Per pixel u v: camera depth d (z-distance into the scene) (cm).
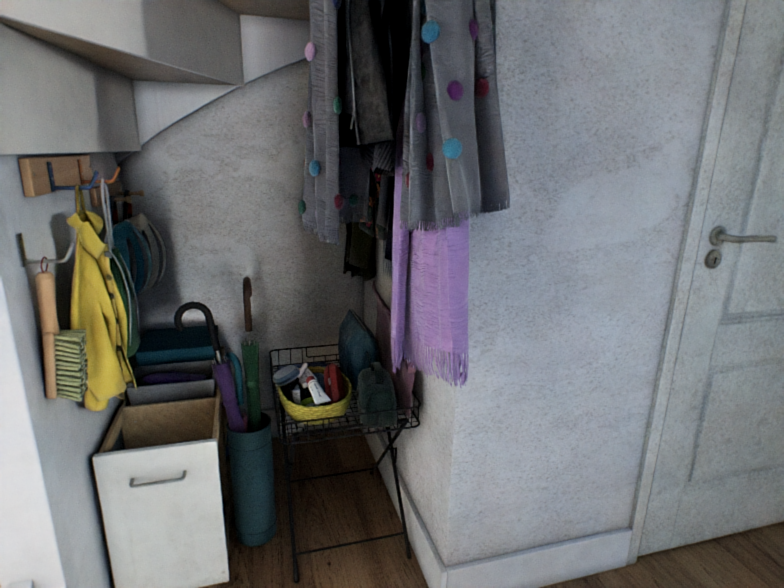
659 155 121.4
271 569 154.8
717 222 131.1
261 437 153.8
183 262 195.0
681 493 157.7
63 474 111.9
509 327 123.3
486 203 101.4
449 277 98.2
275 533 169.2
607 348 133.8
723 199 129.5
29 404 97.2
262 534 162.8
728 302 141.5
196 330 191.4
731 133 124.4
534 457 137.5
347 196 136.9
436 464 141.4
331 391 148.2
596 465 144.9
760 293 143.1
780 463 169.2
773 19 118.6
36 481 100.8
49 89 108.9
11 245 94.2
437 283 103.1
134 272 152.3
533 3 102.8
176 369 172.9
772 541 170.1
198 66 148.6
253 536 161.8
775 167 131.7
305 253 207.3
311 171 111.3
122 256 148.3
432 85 93.0
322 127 109.6
